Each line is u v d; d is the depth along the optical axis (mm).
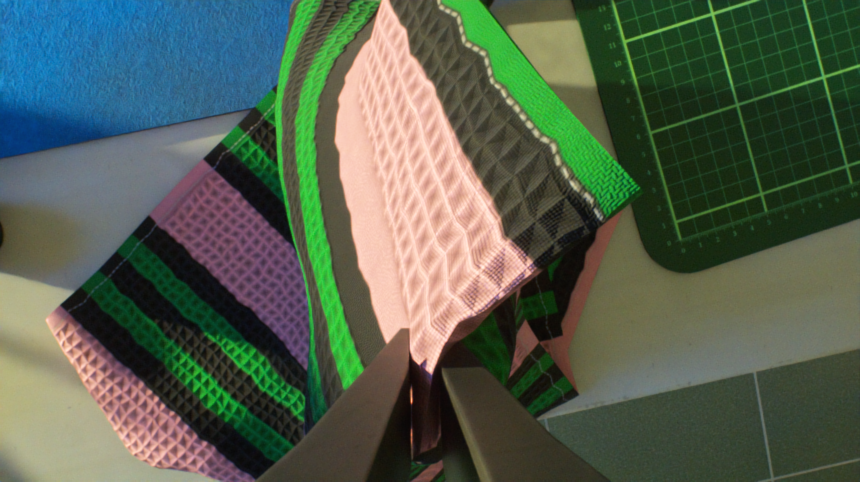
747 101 392
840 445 1370
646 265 398
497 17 383
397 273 135
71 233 378
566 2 385
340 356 164
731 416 1353
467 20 145
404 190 143
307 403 191
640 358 402
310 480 81
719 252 398
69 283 380
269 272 381
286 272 380
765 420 1357
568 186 107
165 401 371
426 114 145
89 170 377
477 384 103
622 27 385
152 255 379
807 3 390
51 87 368
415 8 163
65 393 384
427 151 139
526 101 122
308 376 192
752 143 394
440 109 141
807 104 394
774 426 1359
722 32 389
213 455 367
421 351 110
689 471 1356
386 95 166
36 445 385
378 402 98
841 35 393
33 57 367
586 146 108
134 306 377
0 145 369
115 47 369
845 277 406
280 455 377
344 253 169
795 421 1361
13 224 376
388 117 162
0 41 365
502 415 94
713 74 390
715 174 394
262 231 381
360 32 290
